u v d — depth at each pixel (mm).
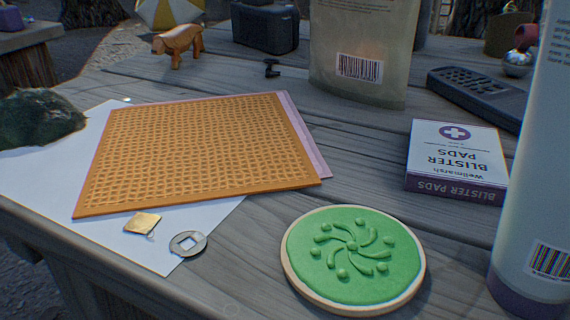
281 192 315
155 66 583
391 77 419
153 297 245
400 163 346
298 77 529
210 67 572
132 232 277
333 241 255
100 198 306
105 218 291
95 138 397
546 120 174
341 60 443
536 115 178
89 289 381
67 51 3391
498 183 288
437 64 561
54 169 350
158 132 396
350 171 338
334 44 442
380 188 316
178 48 561
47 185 329
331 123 414
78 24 4085
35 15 4758
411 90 483
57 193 319
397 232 261
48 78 2363
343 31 429
